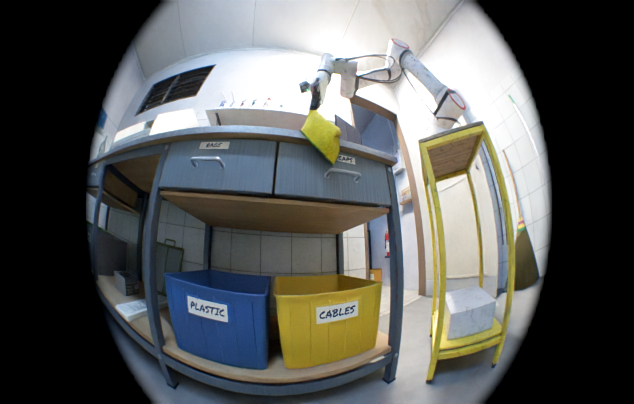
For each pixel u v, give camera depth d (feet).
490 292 1.427
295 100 3.998
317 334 1.191
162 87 2.856
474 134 0.959
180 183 0.967
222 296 1.016
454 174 1.945
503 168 1.565
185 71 3.046
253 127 1.246
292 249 2.994
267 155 1.297
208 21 2.200
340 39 4.324
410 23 2.799
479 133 0.904
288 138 1.365
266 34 3.858
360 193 1.495
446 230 3.321
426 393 0.609
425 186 2.360
